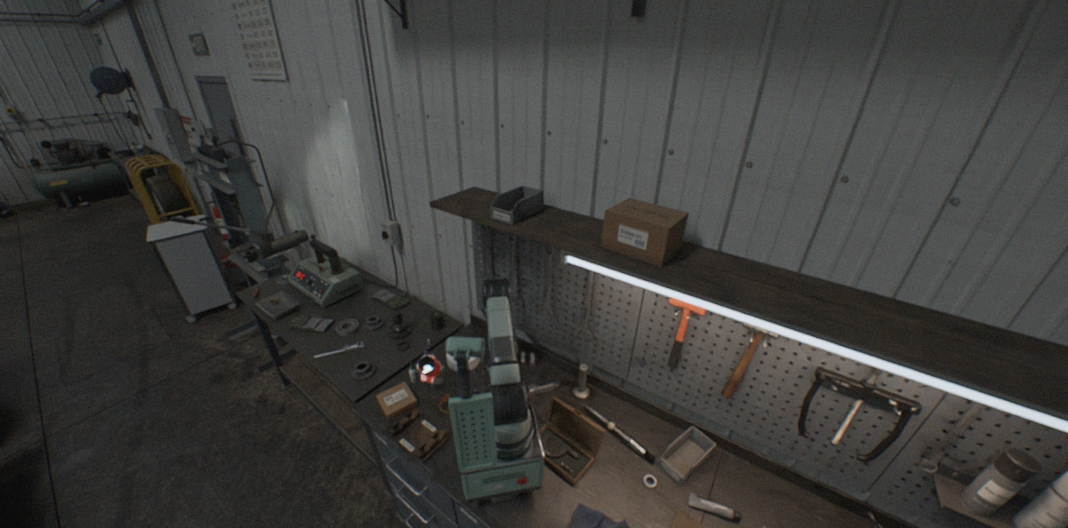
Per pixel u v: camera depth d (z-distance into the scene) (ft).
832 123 2.902
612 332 4.860
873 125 2.755
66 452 7.060
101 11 14.445
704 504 3.873
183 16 9.916
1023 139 2.303
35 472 6.651
